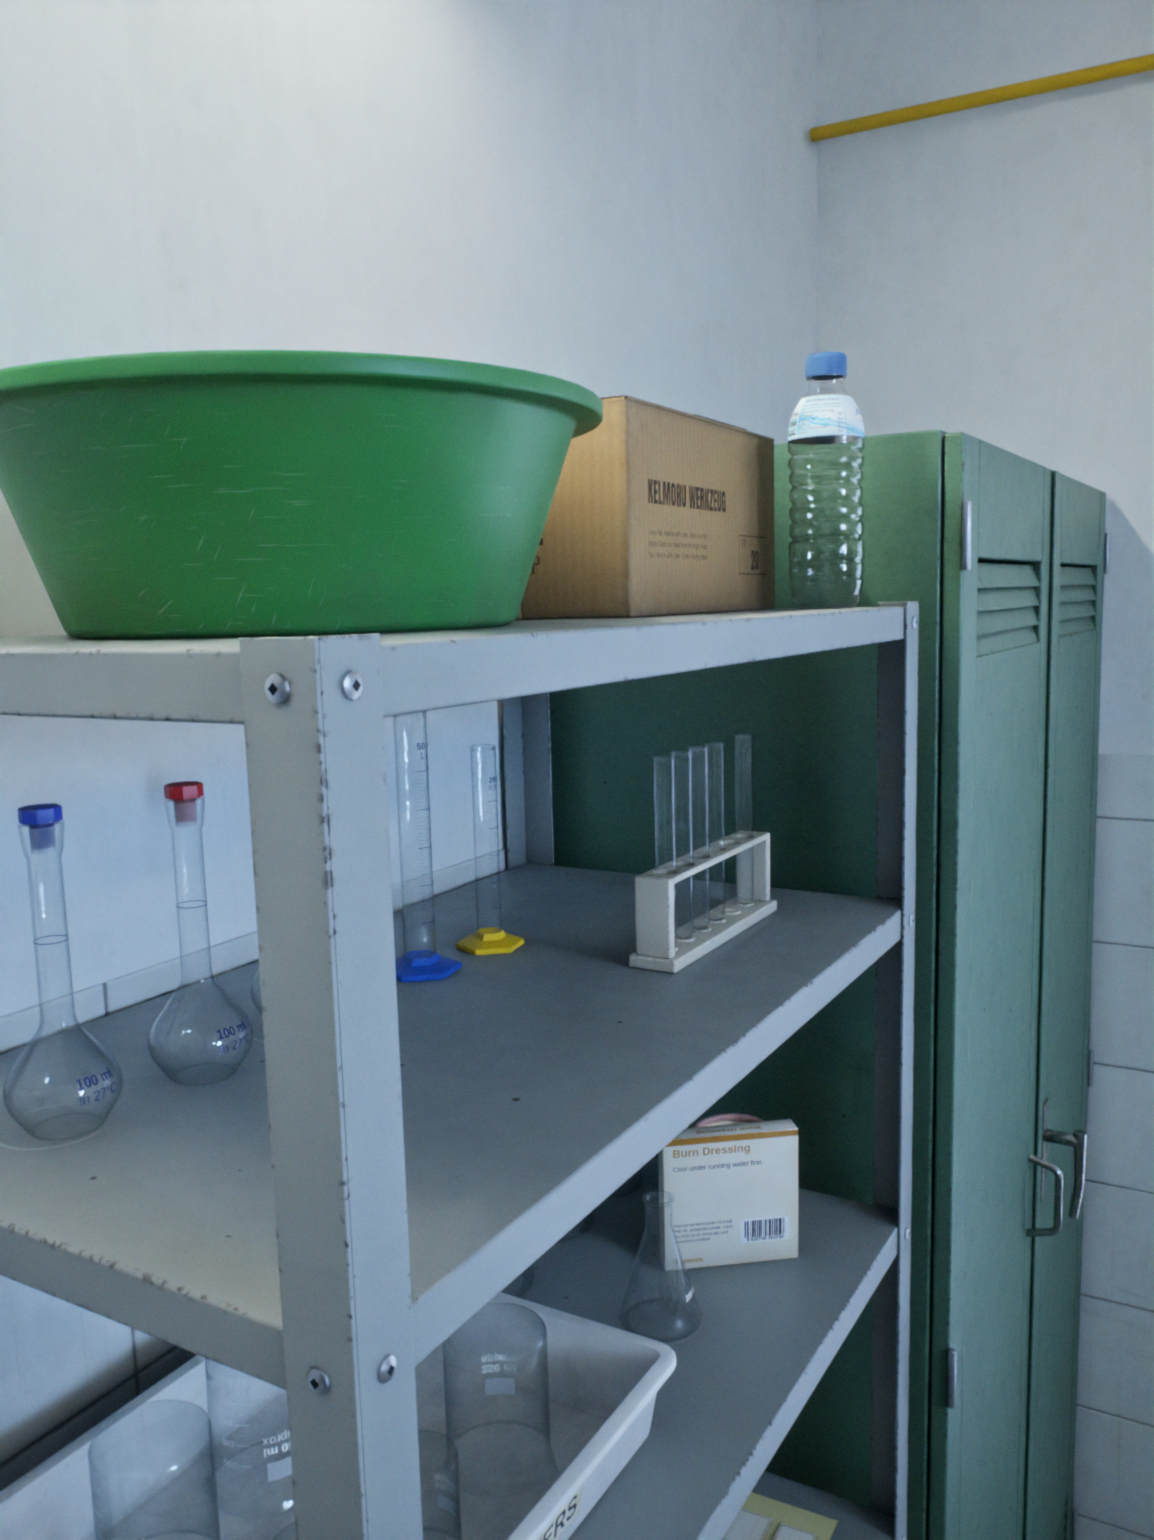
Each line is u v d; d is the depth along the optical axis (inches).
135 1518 31.28
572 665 23.15
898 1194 46.23
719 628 28.86
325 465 22.44
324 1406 18.81
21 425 23.01
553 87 52.52
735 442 39.81
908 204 77.40
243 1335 19.72
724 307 68.55
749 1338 38.51
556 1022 32.77
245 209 37.90
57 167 32.21
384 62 43.11
